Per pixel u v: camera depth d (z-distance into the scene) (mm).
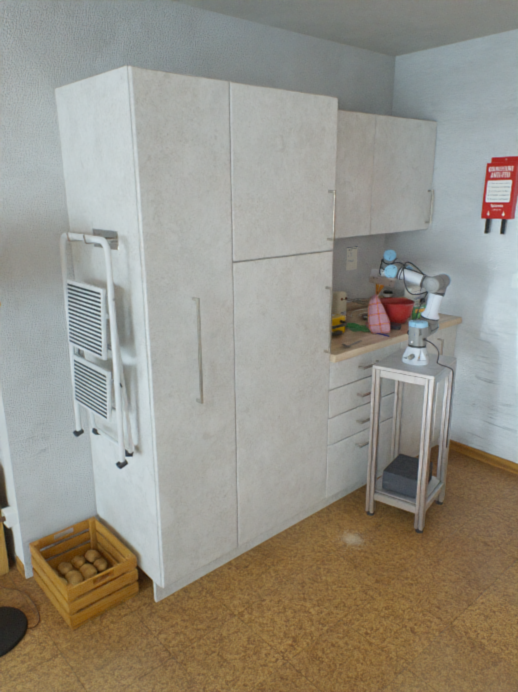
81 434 2359
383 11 2566
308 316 2517
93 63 2229
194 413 2183
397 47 3224
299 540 2726
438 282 2609
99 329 1985
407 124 3120
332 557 2601
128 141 1820
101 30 2226
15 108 2073
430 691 1924
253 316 2290
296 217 2341
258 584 2430
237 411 2338
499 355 3290
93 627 2208
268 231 2251
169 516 2203
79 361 2191
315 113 2294
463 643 2121
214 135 1987
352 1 2423
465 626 2201
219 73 2625
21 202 2150
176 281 2002
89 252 2195
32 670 2022
